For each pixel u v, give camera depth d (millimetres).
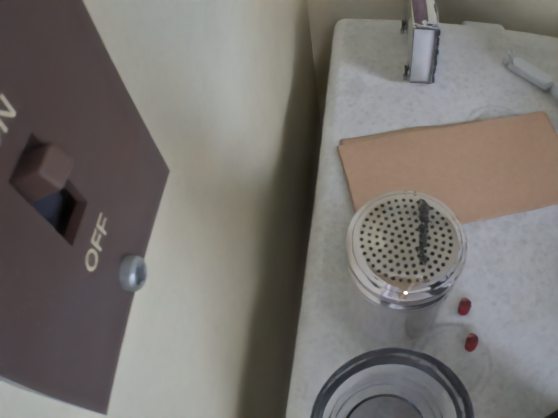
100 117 103
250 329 403
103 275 109
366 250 262
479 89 432
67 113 90
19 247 78
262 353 457
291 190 570
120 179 115
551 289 326
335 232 378
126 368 187
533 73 420
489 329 320
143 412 202
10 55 70
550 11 534
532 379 295
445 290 249
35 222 82
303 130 639
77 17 88
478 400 296
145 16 184
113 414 175
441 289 248
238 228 350
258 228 413
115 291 114
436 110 425
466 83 438
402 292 249
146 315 206
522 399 290
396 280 251
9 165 74
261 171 412
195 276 267
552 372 295
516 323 318
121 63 170
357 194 383
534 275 334
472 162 383
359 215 276
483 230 360
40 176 75
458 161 385
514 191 363
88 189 101
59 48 84
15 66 72
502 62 448
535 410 284
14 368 75
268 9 399
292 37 521
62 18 83
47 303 87
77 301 98
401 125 422
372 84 451
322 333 338
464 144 393
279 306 535
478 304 331
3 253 73
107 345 110
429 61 400
